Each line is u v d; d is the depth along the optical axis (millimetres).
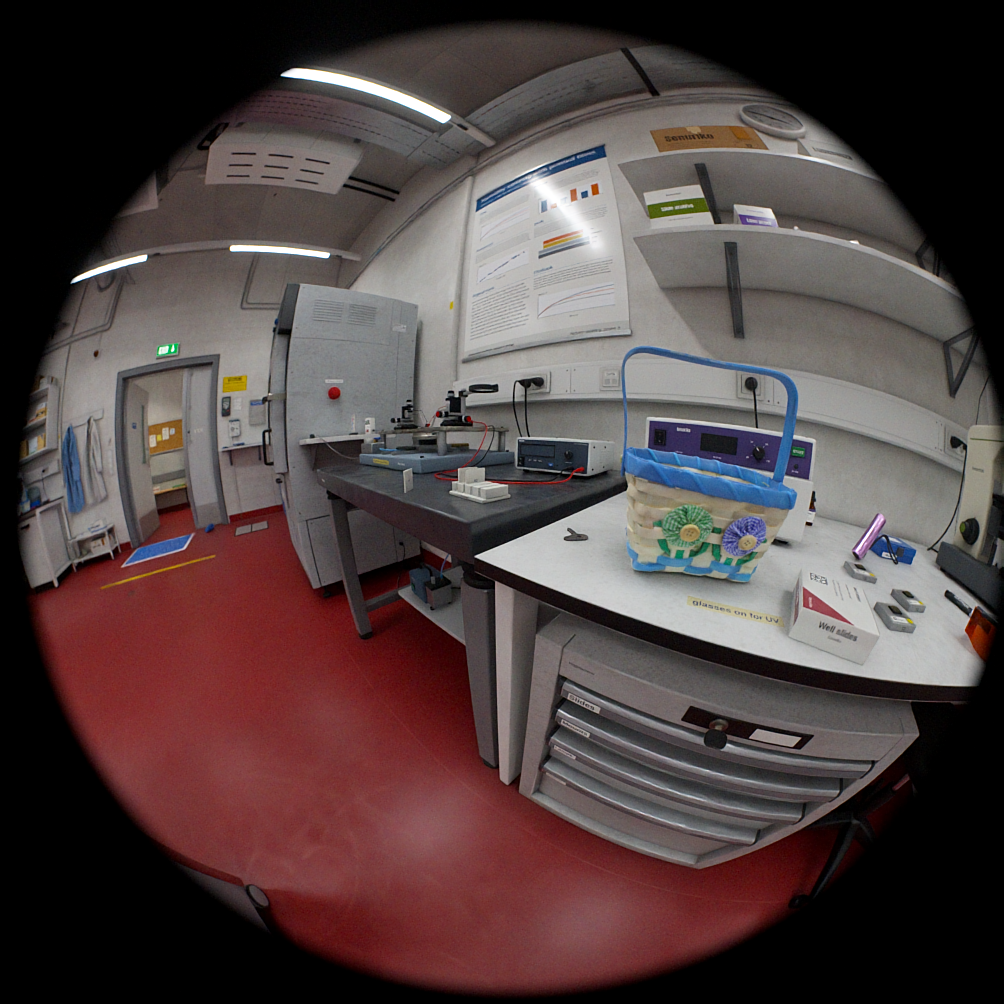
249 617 1004
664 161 269
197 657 605
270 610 1112
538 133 554
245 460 2417
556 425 1045
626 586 245
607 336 824
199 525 2039
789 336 444
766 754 134
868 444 343
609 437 920
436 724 712
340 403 1194
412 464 720
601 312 813
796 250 215
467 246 1109
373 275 1847
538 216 814
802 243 182
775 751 131
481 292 1123
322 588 1423
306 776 397
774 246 250
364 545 1459
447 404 837
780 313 436
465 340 1253
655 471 209
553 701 328
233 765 293
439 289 1311
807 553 281
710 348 627
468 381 1198
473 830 368
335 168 620
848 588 132
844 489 428
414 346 1429
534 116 448
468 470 451
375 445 910
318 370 1053
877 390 275
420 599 1133
